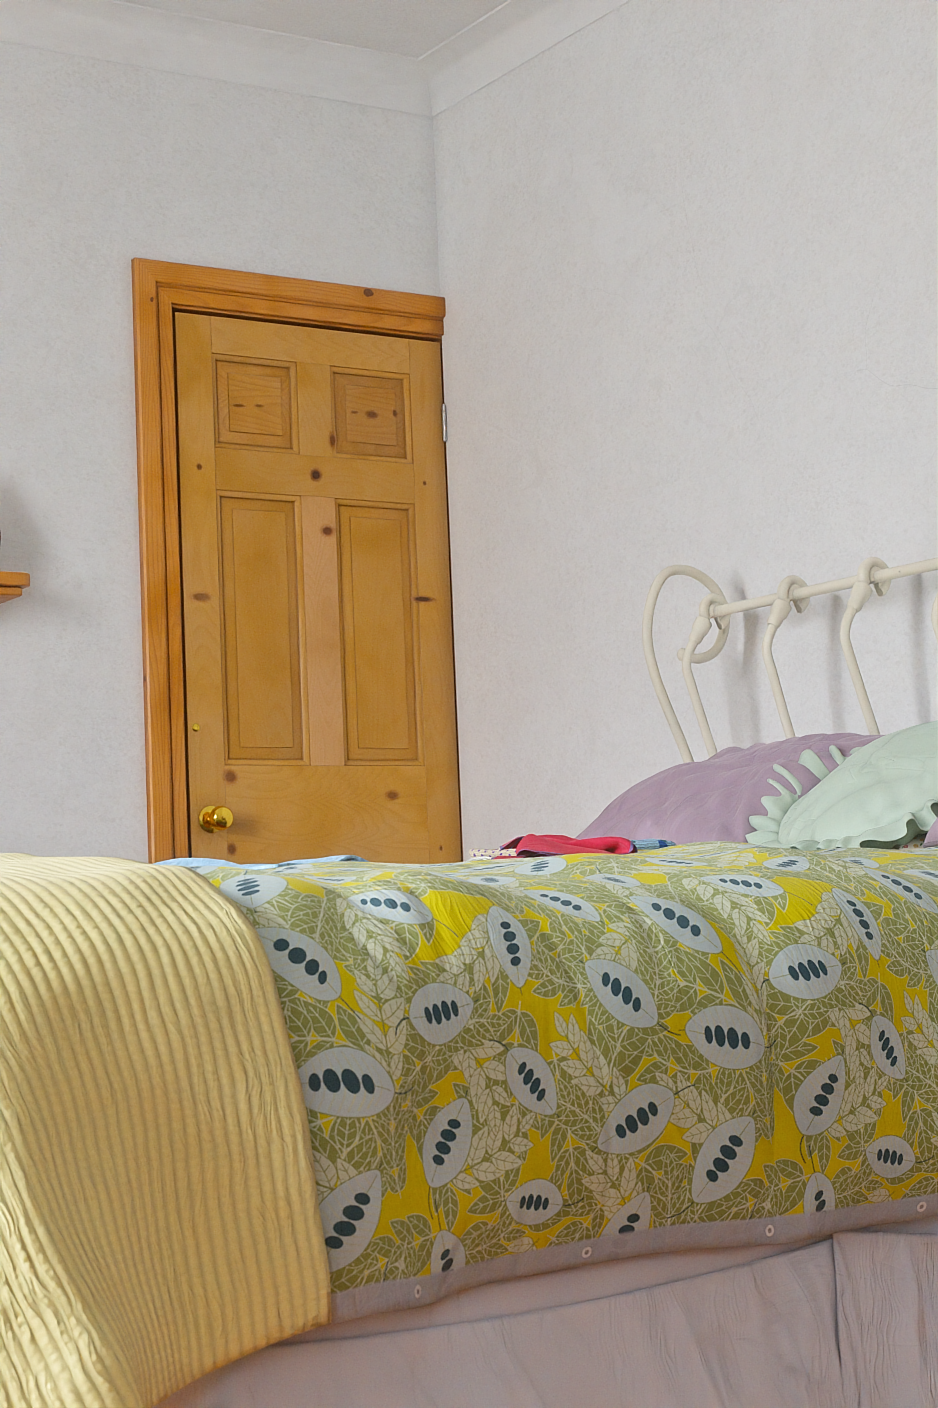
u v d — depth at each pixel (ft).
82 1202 6.076
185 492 16.218
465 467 17.180
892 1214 7.805
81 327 15.928
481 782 16.927
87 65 16.156
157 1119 6.304
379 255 17.266
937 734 11.434
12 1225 5.895
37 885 6.573
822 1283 7.748
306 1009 6.665
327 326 16.995
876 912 7.970
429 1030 6.855
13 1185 5.941
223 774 16.149
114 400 16.003
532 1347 7.120
